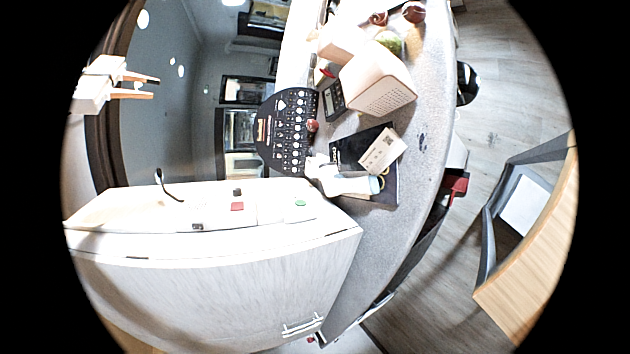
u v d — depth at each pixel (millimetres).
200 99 3024
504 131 387
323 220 330
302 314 361
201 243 190
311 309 371
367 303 313
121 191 209
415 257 617
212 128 3548
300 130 527
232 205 263
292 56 455
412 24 142
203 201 258
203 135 3467
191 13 983
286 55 443
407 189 231
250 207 277
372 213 310
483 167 557
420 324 793
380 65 144
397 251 246
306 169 501
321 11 381
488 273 131
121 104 531
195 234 204
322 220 329
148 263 103
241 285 197
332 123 431
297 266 245
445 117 154
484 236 276
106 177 172
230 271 178
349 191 328
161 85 1284
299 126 521
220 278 172
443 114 156
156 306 106
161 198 268
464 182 688
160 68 1072
